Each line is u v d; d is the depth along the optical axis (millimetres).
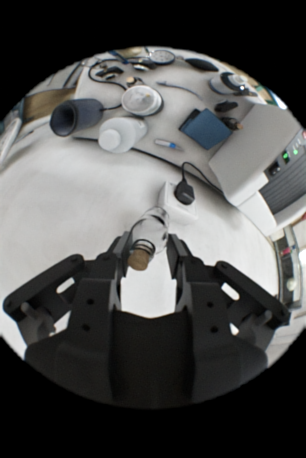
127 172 244
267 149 71
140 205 211
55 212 139
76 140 247
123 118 122
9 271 54
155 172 286
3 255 53
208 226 268
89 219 161
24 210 107
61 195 155
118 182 218
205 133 170
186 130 184
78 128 144
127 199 206
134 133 149
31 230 106
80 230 147
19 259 77
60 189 158
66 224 141
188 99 119
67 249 127
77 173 189
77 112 94
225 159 201
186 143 254
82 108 96
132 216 194
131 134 150
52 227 128
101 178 207
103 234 160
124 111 175
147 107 113
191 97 110
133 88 70
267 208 166
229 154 185
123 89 101
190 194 185
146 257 72
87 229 153
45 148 181
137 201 213
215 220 297
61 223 138
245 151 130
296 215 111
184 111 159
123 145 172
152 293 147
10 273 54
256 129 76
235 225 357
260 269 344
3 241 60
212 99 93
